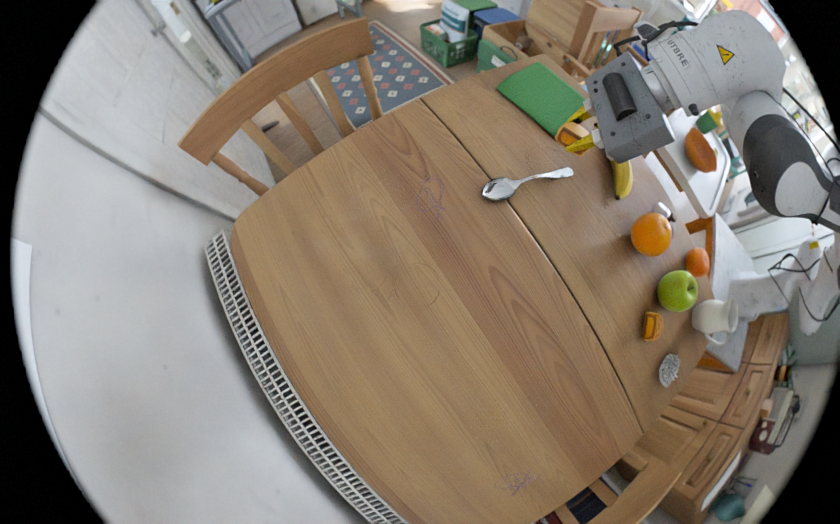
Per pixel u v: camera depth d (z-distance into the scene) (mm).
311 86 1305
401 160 383
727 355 368
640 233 318
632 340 331
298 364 328
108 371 99
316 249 358
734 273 412
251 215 368
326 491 316
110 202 174
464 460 303
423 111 400
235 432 252
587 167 384
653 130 168
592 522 225
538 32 1056
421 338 336
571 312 341
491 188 372
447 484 294
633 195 377
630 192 378
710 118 356
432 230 362
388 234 361
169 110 407
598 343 332
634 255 357
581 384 321
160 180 316
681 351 323
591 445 300
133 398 120
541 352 332
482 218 366
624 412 309
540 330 337
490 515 279
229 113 316
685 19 595
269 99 360
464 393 322
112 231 174
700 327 303
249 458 239
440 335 337
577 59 461
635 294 345
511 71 424
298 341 334
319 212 368
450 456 304
